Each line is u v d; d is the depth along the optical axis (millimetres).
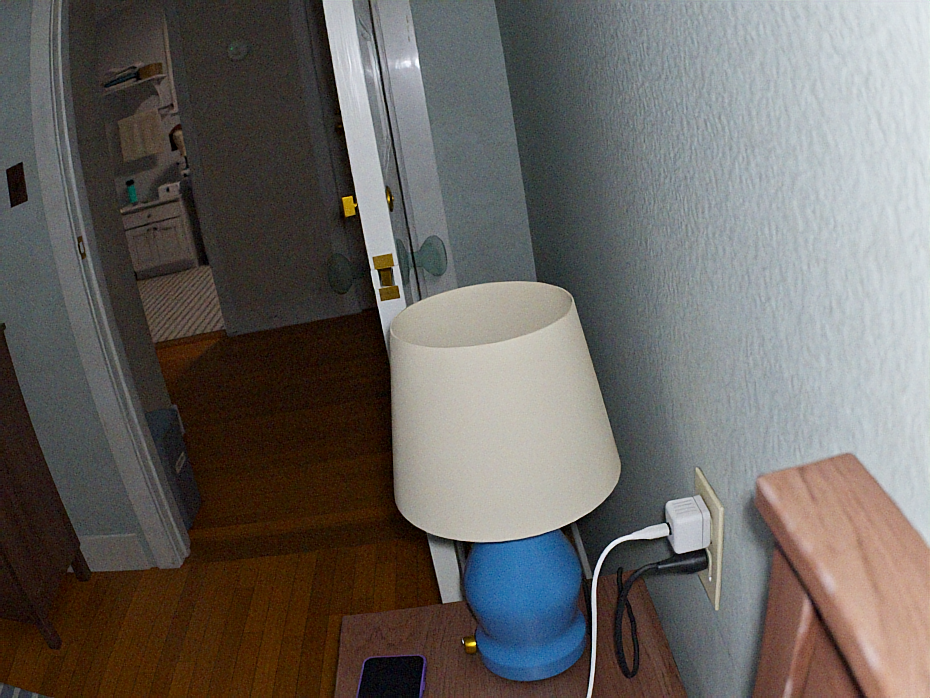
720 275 525
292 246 3955
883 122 260
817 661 285
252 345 3886
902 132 246
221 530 2278
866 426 330
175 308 4873
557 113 1100
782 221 398
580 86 889
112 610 1912
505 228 1821
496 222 1815
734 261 491
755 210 435
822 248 353
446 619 902
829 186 330
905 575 227
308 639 1761
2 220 1706
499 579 737
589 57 803
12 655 1650
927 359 263
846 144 301
